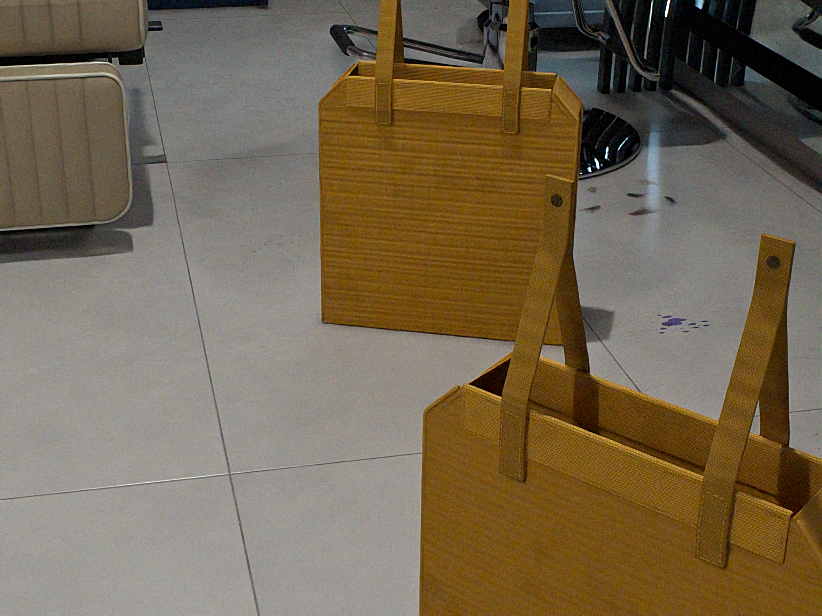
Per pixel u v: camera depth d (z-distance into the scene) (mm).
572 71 3458
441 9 4031
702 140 2984
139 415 1888
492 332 2103
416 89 1957
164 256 2379
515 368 1111
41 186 2276
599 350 2082
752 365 992
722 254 2421
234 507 1690
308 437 1842
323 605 1520
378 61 1952
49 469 1762
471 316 2096
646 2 3190
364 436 1846
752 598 1033
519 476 1137
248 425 1868
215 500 1704
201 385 1967
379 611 1512
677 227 2531
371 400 1935
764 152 2918
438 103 1960
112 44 2253
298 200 2628
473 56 2951
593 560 1122
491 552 1195
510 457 1135
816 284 2311
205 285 2274
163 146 2900
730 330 2150
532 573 1171
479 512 1189
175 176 2737
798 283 2314
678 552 1064
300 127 3026
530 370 1103
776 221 2565
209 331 2122
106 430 1851
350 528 1653
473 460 1174
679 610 1082
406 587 1551
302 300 2227
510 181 1991
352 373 2006
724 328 2156
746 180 2761
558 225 1082
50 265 2339
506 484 1158
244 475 1756
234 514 1677
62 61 2358
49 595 1529
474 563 1213
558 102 1929
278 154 2864
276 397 1939
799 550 991
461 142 1981
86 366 2014
